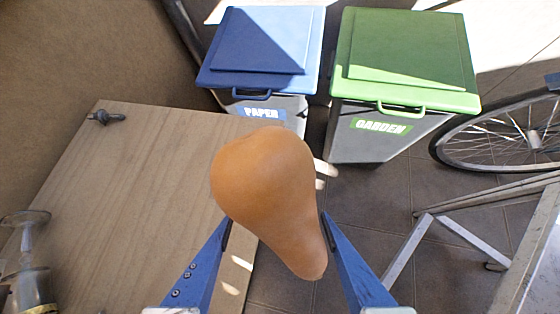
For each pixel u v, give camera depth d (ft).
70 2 1.664
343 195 3.590
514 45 2.498
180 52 3.063
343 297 2.994
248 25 2.356
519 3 2.111
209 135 1.639
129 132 1.733
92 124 1.813
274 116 2.588
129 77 2.307
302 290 3.081
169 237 1.346
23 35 1.428
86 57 1.849
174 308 0.259
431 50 1.938
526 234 1.368
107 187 1.542
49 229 1.452
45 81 1.591
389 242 3.223
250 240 1.289
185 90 3.318
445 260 3.048
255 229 0.366
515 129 3.756
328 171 3.799
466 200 2.256
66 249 1.381
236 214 0.346
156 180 1.524
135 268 1.289
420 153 3.755
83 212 1.479
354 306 0.293
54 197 1.553
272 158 0.321
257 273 3.234
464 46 1.969
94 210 1.476
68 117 1.785
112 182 1.555
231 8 2.591
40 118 1.597
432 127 2.110
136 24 2.285
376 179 3.644
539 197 1.606
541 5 2.083
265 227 0.357
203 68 2.199
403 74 1.855
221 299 1.175
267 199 0.321
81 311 1.218
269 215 0.337
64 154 1.710
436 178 3.546
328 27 2.799
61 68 1.679
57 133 1.723
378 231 3.308
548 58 2.545
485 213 3.247
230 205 0.340
